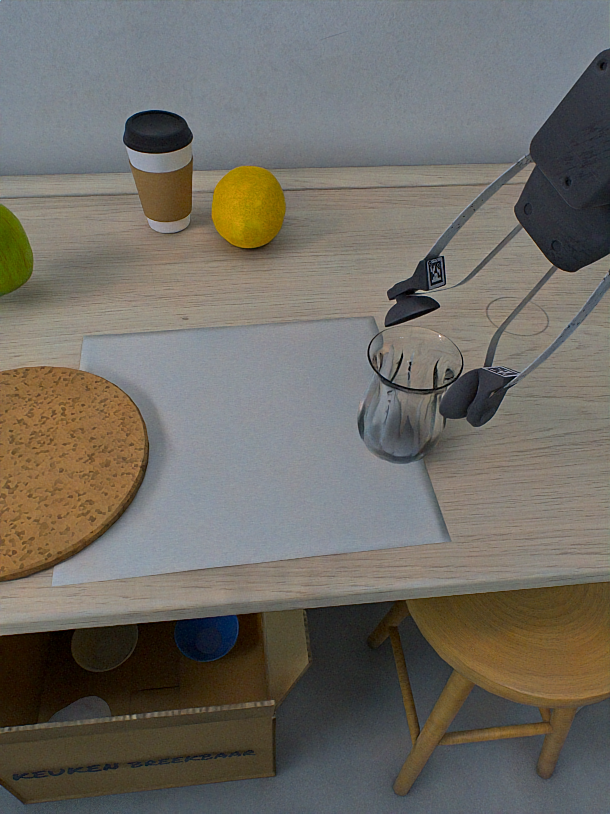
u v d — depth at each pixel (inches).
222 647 43.92
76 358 21.51
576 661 26.91
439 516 17.63
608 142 10.28
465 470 18.75
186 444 19.07
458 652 27.03
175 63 27.14
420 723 41.82
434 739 34.03
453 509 17.81
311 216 28.02
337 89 28.61
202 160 30.30
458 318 23.52
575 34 28.01
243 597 15.89
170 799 38.50
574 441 19.63
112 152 29.58
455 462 18.94
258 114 29.04
